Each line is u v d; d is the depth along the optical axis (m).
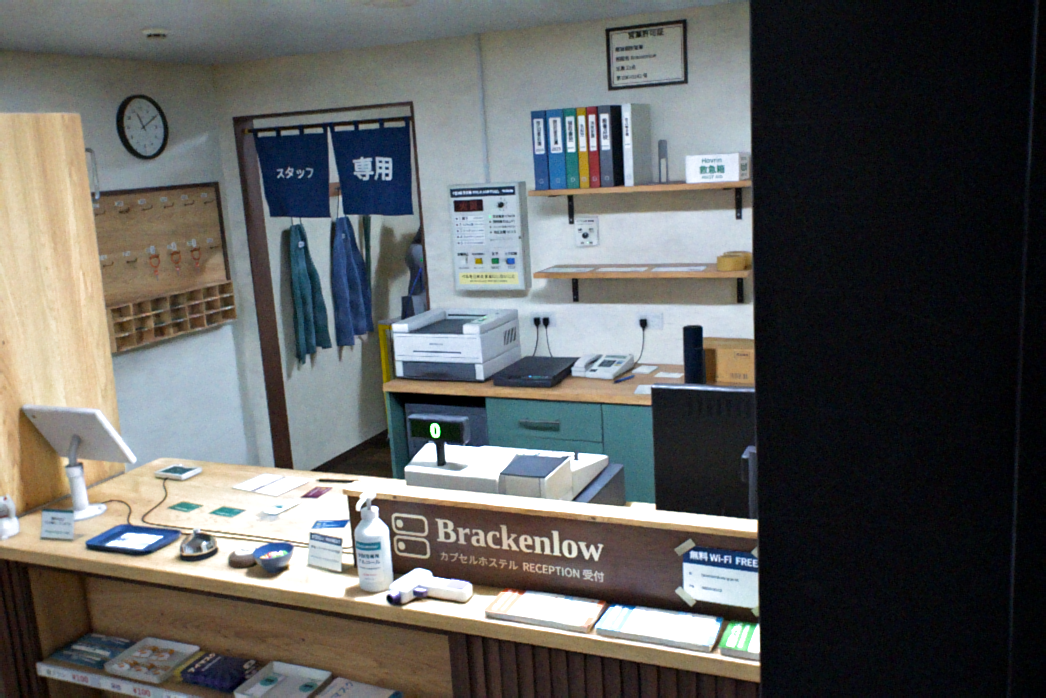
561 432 3.729
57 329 2.648
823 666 0.441
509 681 1.877
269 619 2.345
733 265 3.610
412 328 4.021
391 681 2.229
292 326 5.297
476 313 4.211
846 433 0.415
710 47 3.711
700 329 3.470
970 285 0.383
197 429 4.654
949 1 0.366
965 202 0.378
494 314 4.078
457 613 1.876
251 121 4.785
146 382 4.355
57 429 2.553
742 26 3.648
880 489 0.414
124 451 2.524
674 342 4.013
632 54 3.834
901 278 0.393
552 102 4.013
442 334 3.934
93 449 2.564
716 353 3.673
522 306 4.264
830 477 0.421
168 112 4.439
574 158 3.755
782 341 0.418
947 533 0.406
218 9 3.029
